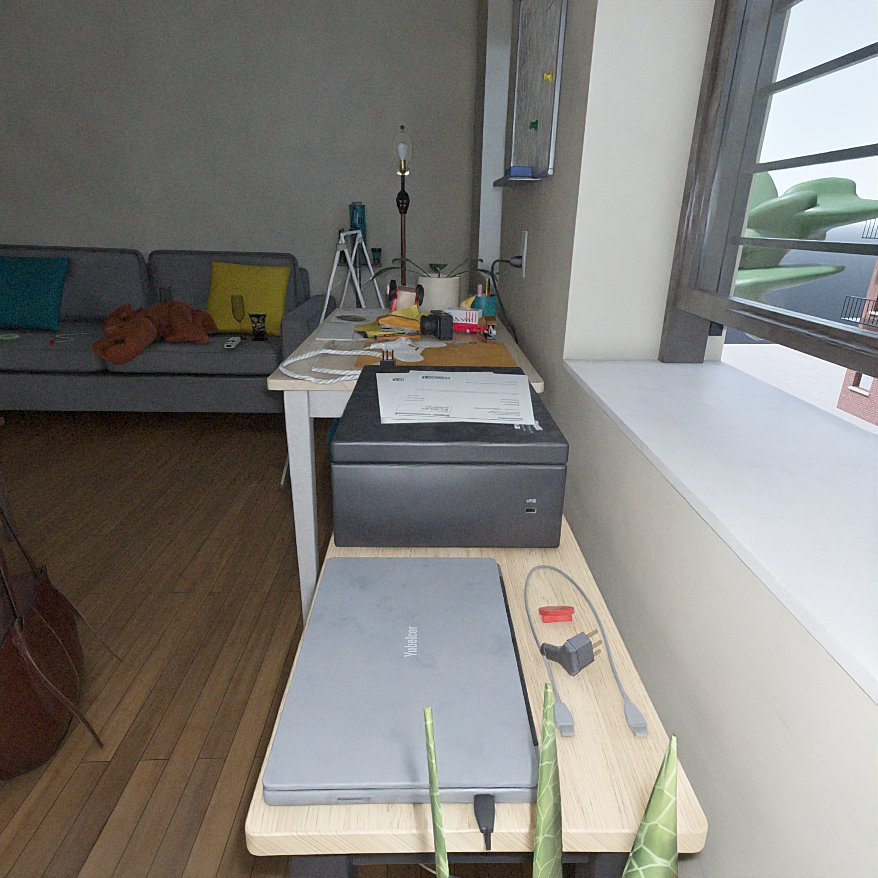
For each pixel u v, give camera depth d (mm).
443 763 477
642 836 280
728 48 913
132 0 3113
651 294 1099
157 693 1397
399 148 3140
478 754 485
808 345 709
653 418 804
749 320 835
